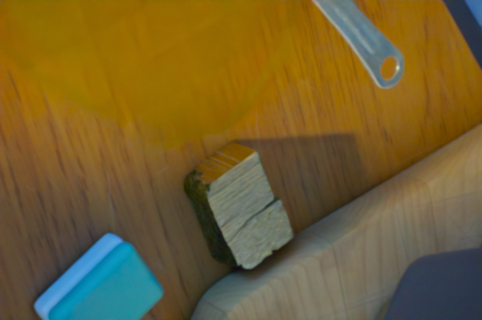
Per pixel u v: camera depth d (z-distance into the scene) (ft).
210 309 1.389
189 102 1.331
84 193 1.278
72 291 1.252
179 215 1.364
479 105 1.631
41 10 1.188
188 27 1.301
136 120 1.294
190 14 1.298
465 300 0.192
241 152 1.351
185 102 1.327
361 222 1.472
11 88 1.192
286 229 1.404
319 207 1.496
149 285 1.295
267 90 1.395
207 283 1.416
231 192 1.338
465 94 1.607
